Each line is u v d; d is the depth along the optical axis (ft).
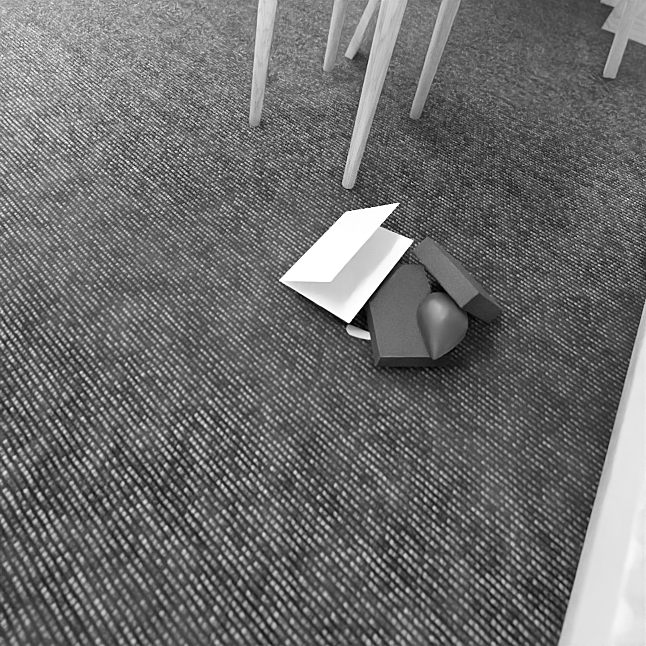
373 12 3.545
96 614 1.472
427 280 2.294
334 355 2.104
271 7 2.527
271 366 2.049
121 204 2.609
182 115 3.172
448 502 1.747
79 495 1.680
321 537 1.648
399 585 1.573
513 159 3.104
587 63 4.023
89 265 2.329
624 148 3.264
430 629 1.504
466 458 1.854
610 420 1.994
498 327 2.256
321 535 1.652
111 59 3.564
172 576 1.547
